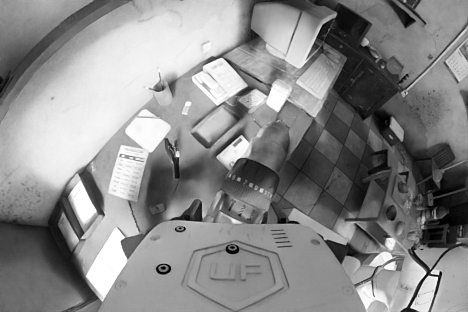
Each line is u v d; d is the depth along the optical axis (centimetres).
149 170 55.5
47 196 34.6
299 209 126.9
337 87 167.3
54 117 28.9
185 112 64.6
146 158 56.6
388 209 80.8
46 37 11.9
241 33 86.4
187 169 57.2
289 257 5.8
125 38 36.8
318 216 125.3
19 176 19.4
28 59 9.0
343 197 133.1
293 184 134.8
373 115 180.3
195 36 62.1
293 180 136.1
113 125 56.9
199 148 60.5
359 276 25.0
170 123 63.5
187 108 65.4
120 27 32.2
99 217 43.2
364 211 114.9
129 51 41.9
